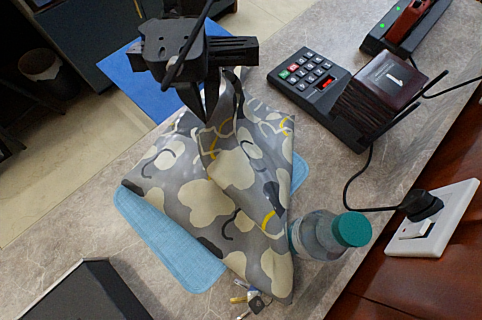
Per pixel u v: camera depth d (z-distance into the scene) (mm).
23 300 370
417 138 480
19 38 1516
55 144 1452
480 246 203
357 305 287
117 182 449
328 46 600
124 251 402
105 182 448
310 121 511
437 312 191
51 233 410
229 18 1926
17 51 1553
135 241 408
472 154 341
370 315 254
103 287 314
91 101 1580
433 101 541
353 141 460
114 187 445
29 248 400
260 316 370
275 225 337
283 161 417
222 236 393
